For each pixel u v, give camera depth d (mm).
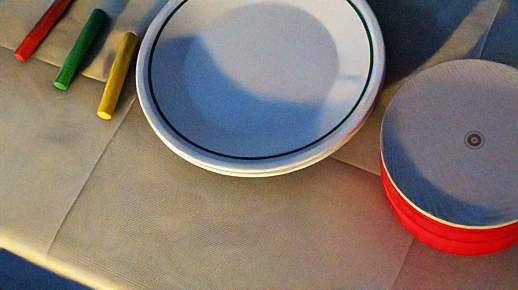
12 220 680
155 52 706
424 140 598
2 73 748
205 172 677
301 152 644
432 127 601
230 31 716
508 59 686
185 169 680
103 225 668
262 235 646
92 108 718
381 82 662
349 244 633
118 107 715
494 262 612
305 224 645
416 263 620
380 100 685
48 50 752
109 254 656
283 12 718
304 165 648
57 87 727
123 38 732
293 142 654
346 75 679
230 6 727
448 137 596
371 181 654
